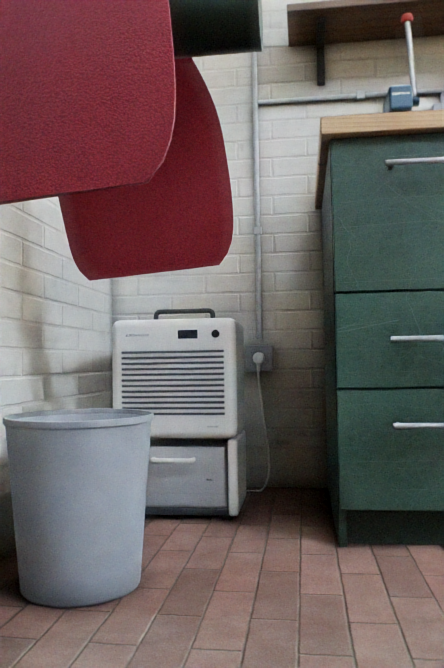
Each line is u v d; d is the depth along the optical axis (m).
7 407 1.234
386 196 1.227
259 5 0.879
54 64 0.656
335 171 1.244
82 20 0.662
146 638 0.831
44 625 0.875
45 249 1.435
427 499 1.190
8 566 1.135
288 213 1.866
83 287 1.682
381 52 1.848
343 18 1.728
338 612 0.908
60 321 1.517
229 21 0.866
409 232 1.218
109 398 1.888
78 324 1.639
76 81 0.649
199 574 1.084
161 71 0.638
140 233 1.190
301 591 0.995
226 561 1.153
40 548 0.936
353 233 1.233
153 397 1.478
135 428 0.984
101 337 1.825
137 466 0.993
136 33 0.649
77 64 0.652
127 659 0.771
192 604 0.948
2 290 1.223
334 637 0.825
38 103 0.651
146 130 0.631
